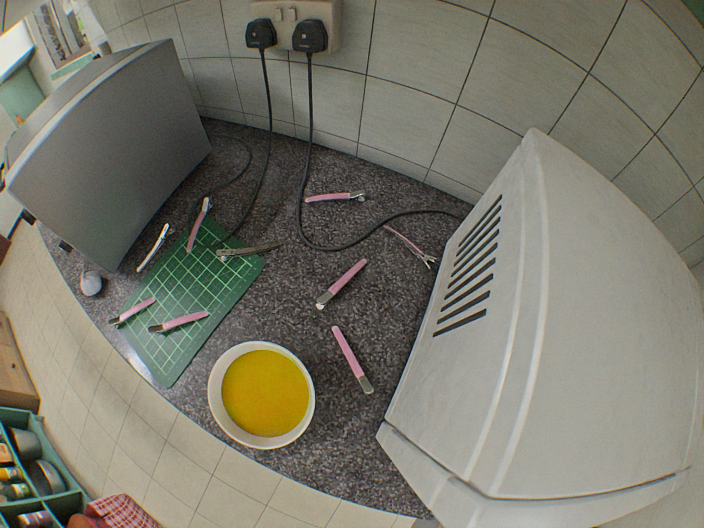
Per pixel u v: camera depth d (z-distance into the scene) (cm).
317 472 26.2
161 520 58.4
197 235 40.1
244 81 42.5
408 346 35.0
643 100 13.3
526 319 11.8
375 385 32.3
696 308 11.5
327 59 33.4
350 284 38.7
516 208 18.4
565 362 9.4
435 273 40.5
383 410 30.8
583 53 15.2
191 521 63.5
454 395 15.7
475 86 28.1
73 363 88.3
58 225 19.8
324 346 34.3
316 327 35.4
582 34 13.2
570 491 6.0
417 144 41.9
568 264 12.0
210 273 37.3
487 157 37.2
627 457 6.0
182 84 31.2
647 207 23.4
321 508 78.7
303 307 36.6
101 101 19.1
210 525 64.9
